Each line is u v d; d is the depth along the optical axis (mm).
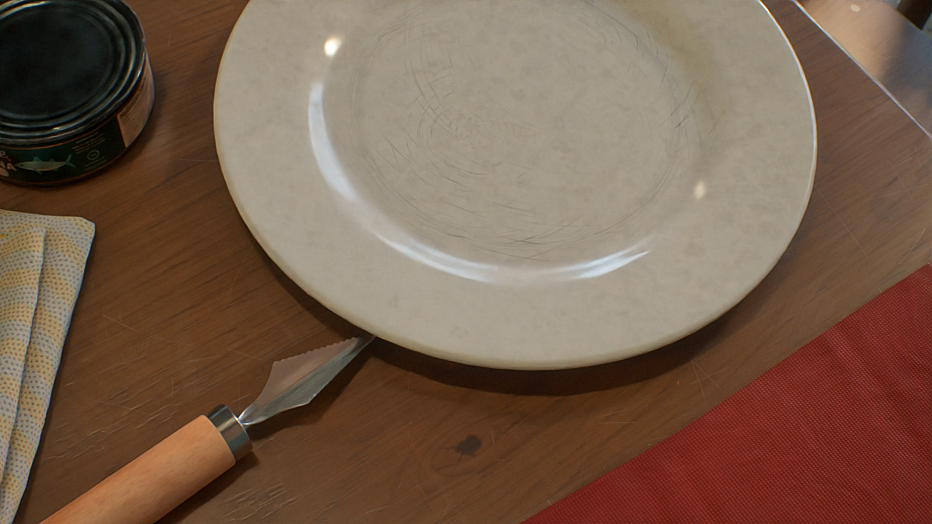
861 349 447
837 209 492
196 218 472
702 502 413
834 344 448
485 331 430
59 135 449
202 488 413
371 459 422
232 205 476
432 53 510
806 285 471
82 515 382
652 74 511
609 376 445
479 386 440
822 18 955
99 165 474
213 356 440
